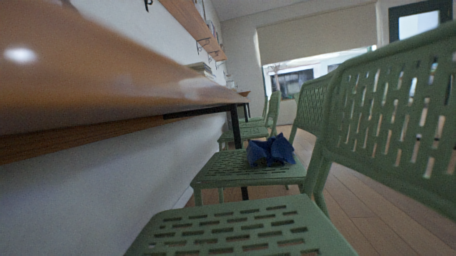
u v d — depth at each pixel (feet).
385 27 10.838
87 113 0.270
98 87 0.211
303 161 5.333
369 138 0.909
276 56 12.316
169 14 4.216
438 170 0.592
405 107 0.729
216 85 0.922
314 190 1.439
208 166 2.239
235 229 1.033
